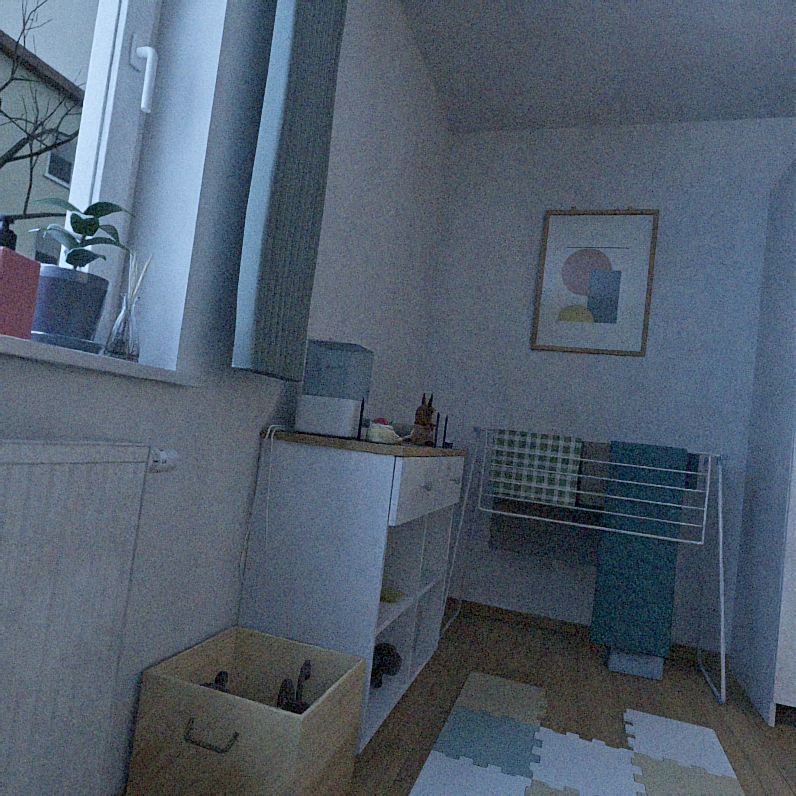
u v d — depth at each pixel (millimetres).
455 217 3035
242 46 1304
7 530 775
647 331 2684
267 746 1066
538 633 2648
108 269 1190
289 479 1504
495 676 2073
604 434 2722
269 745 1065
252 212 1211
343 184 1871
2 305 828
